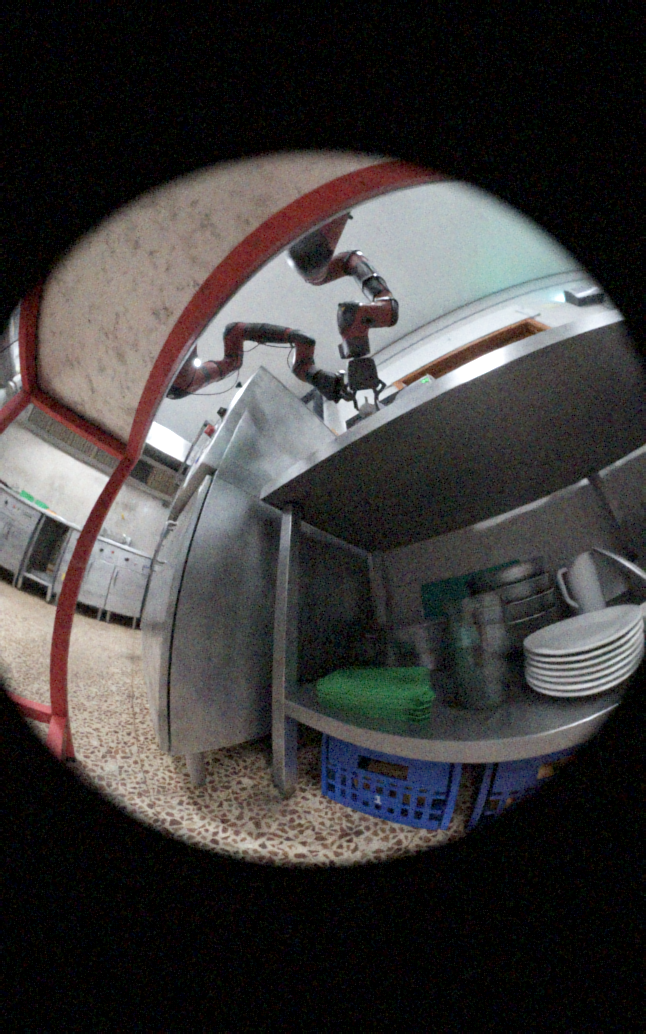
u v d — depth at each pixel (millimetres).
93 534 258
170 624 260
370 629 763
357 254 328
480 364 189
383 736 143
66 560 901
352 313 366
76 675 233
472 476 405
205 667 267
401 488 462
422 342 1383
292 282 1180
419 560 806
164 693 187
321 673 468
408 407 266
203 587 339
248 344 1778
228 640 329
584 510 323
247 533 477
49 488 1105
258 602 425
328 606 612
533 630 209
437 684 258
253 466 575
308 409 1076
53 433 1093
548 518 445
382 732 148
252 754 260
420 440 325
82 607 1111
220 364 641
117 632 957
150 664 290
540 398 185
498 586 313
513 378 177
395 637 417
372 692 221
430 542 802
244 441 578
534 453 301
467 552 664
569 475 338
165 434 1970
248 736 236
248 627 378
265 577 470
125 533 1954
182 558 330
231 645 329
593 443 201
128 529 2006
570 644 87
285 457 723
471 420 268
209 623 317
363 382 505
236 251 90
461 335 1022
